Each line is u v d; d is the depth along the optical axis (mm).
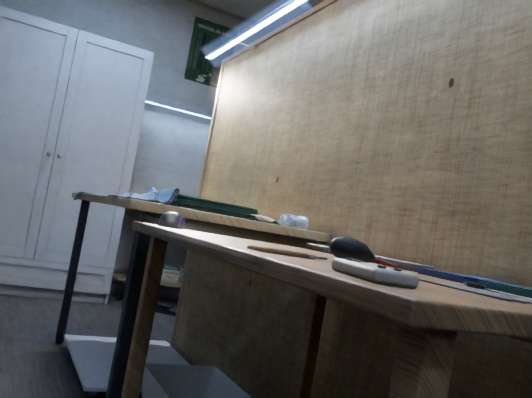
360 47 1883
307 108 2152
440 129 1454
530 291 902
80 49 3910
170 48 4799
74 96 3902
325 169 1946
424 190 1467
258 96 2623
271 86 2506
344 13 2024
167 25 4781
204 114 4812
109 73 4012
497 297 686
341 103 1929
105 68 3999
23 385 2110
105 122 4011
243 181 2601
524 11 1272
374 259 1048
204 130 4963
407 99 1601
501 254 1208
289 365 1926
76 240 2807
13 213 3759
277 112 2396
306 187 2045
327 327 1758
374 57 1795
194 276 2978
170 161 4833
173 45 4810
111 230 4056
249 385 2170
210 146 3131
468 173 1337
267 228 1705
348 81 1913
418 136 1528
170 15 4789
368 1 1890
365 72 1827
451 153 1401
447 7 1516
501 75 1299
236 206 1764
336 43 2038
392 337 1476
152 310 1435
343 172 1838
